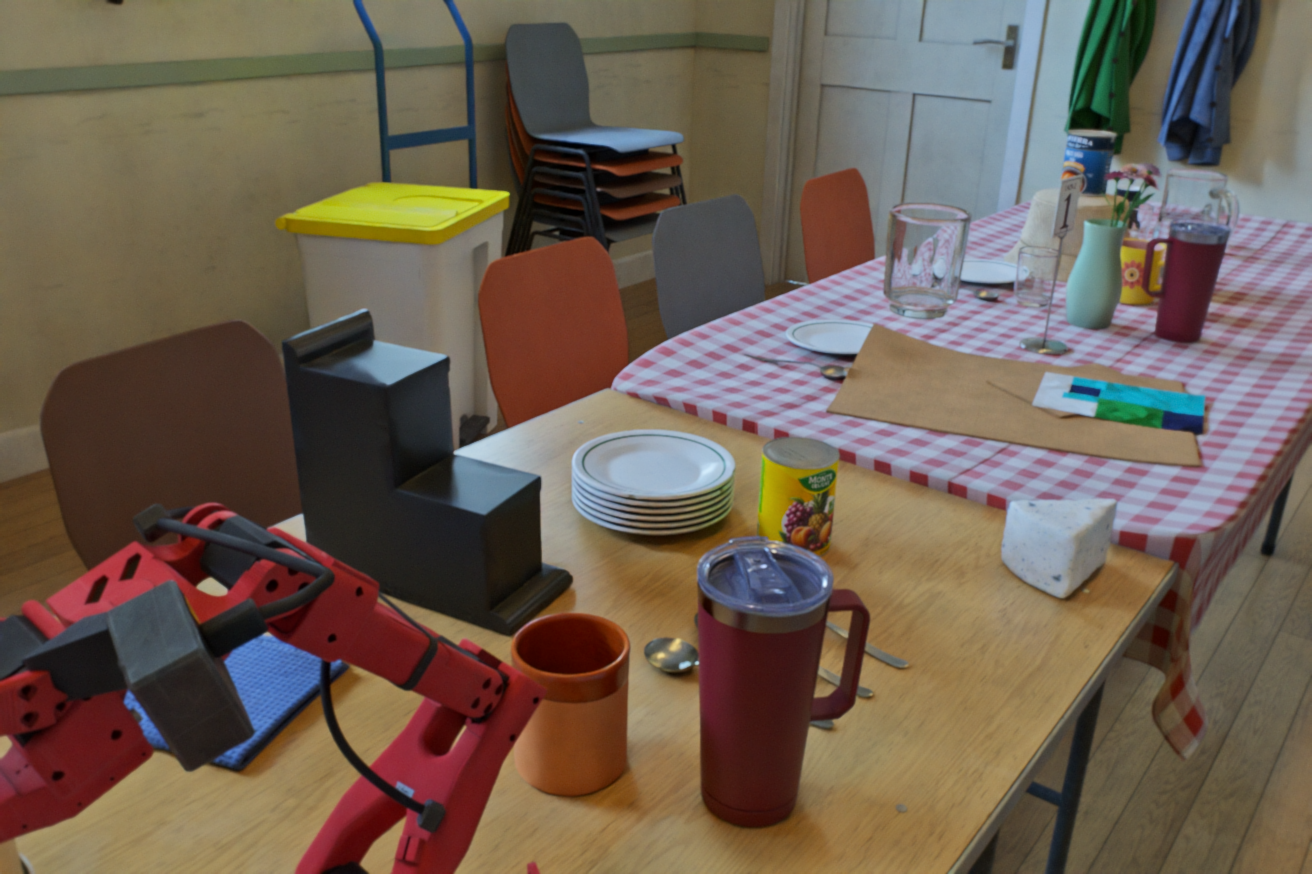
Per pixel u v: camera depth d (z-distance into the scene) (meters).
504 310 2.012
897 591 1.079
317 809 0.787
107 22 2.806
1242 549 1.462
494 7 3.782
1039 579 1.082
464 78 3.758
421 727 0.554
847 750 0.860
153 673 0.332
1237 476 1.308
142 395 1.531
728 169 4.764
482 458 1.336
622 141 3.600
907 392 1.562
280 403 1.705
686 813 0.792
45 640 0.380
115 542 1.500
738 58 4.581
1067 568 1.058
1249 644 2.331
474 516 0.958
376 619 0.463
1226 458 1.362
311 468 1.035
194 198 3.109
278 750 0.843
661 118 4.639
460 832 0.528
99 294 2.967
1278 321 1.930
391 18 3.468
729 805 0.775
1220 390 1.604
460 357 3.063
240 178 3.203
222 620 0.358
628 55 4.378
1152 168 1.818
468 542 0.972
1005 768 0.845
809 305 1.918
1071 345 1.786
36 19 2.676
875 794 0.815
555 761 0.792
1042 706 0.917
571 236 3.879
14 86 2.659
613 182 3.730
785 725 0.744
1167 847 1.787
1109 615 1.048
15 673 0.369
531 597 1.018
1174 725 1.128
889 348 1.680
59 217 2.835
